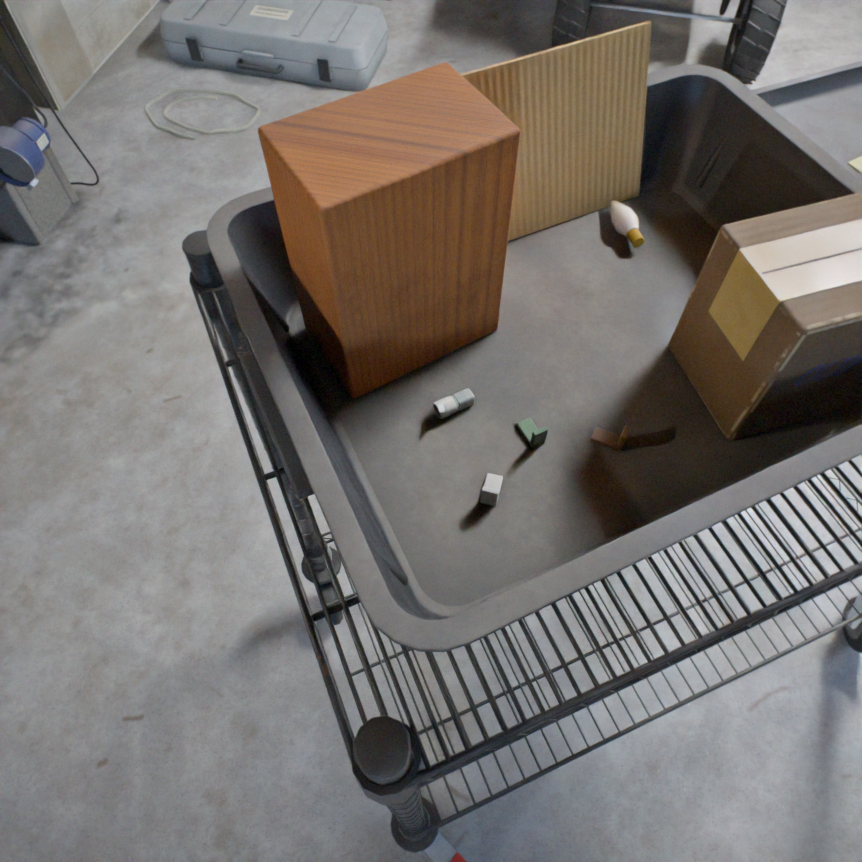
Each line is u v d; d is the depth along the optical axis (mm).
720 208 654
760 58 2078
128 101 2216
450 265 491
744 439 533
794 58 2342
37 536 1423
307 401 463
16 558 1398
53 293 1779
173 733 1225
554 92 581
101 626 1325
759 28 2022
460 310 539
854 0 2535
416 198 426
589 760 1201
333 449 465
